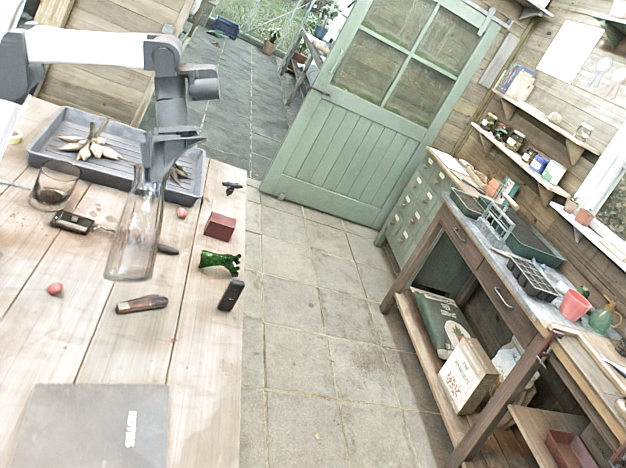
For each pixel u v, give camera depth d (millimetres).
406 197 3295
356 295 2730
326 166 3340
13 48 728
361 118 3282
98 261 984
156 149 808
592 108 2653
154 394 777
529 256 2277
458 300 2868
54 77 2675
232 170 1665
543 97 3048
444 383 2126
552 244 2498
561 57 3045
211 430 784
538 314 1760
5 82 742
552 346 1633
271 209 3126
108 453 666
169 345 890
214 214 1273
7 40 721
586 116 2668
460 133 3626
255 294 2294
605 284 2163
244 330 2048
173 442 736
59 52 769
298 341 2156
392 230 3281
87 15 2610
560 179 2648
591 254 2288
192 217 1294
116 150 1394
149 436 715
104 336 838
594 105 2650
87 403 711
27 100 810
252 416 1697
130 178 1225
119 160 1355
